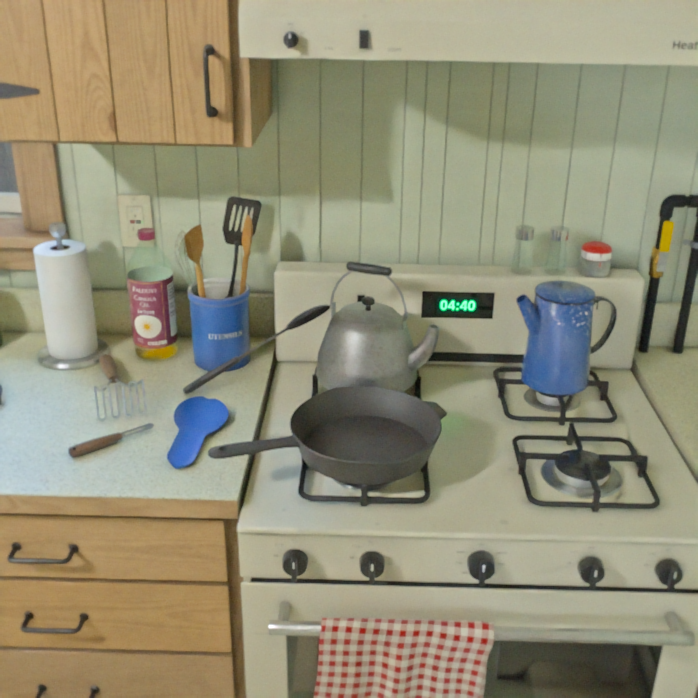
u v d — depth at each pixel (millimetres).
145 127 1432
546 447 1575
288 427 1626
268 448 1384
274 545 1368
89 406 1644
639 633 1343
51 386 1714
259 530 1347
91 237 1872
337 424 1545
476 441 1591
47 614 1517
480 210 1830
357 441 1494
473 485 1462
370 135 1769
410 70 1715
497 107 1741
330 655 1359
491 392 1765
